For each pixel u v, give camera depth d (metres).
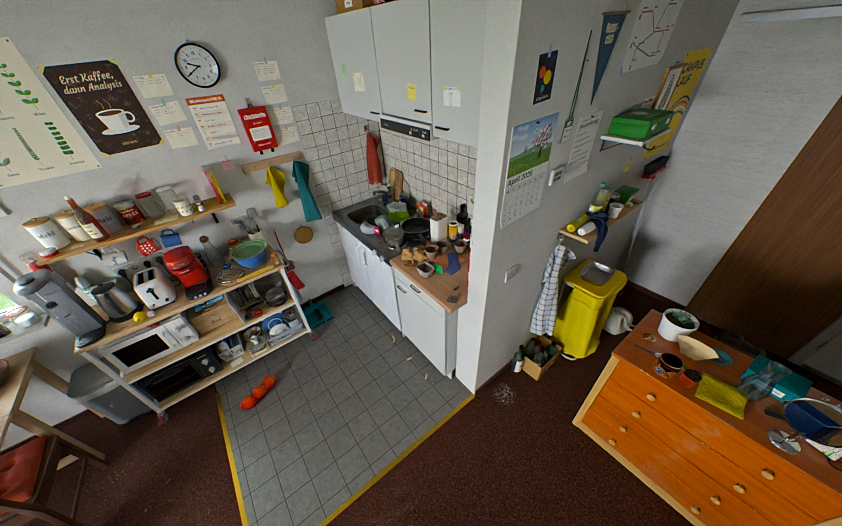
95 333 1.724
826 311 1.926
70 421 2.205
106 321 1.765
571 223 1.653
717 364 1.382
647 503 1.618
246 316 2.242
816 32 1.565
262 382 2.377
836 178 1.682
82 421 2.226
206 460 1.950
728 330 2.397
